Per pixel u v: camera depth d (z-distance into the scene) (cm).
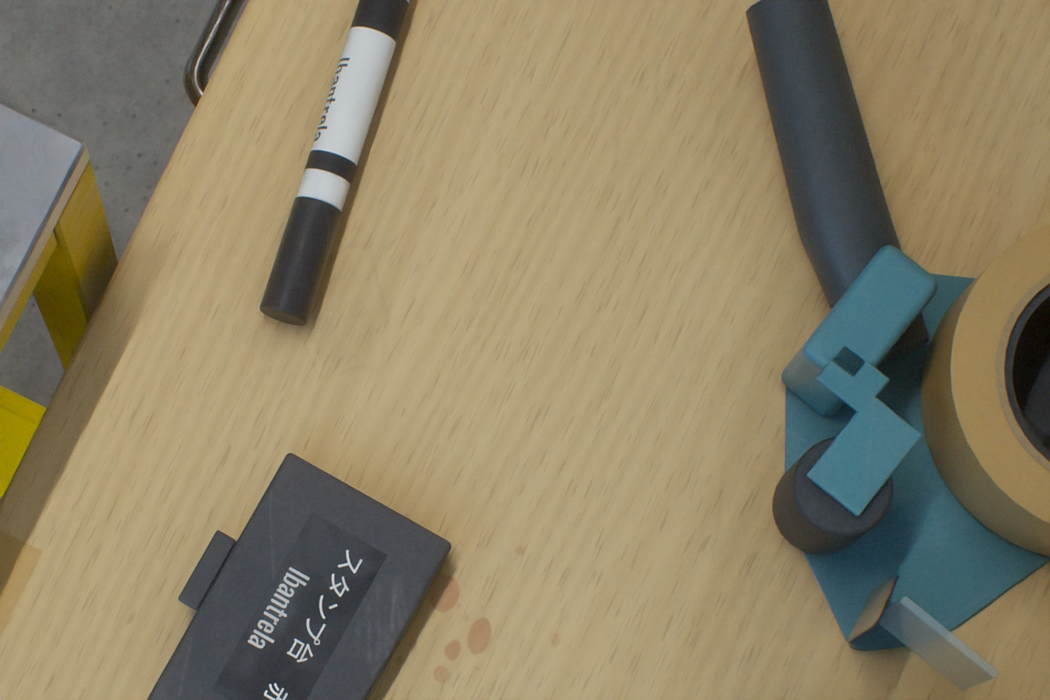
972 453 95.8
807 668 99.6
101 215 99.7
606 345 101.5
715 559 100.2
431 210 102.2
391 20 101.8
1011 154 102.8
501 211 102.2
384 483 100.6
